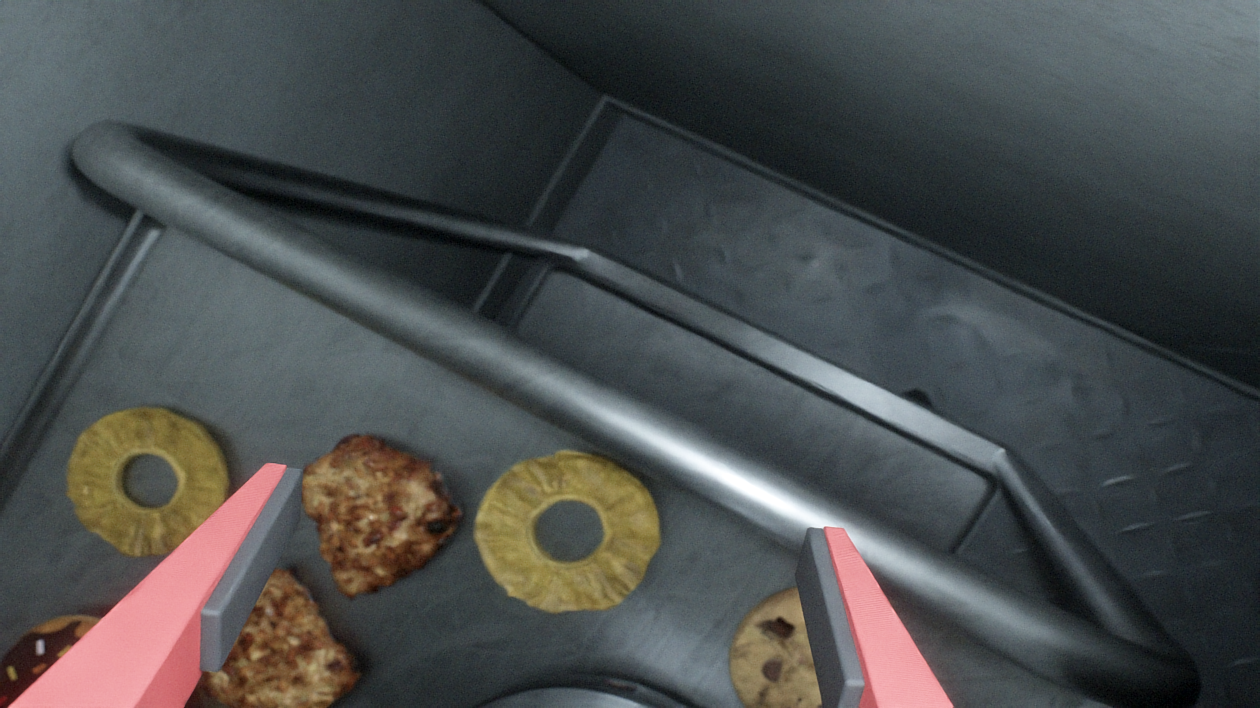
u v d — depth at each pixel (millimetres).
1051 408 1292
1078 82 363
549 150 1261
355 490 535
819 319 1345
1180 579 1264
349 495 535
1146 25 285
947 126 538
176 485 576
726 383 1164
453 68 959
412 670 550
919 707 119
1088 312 1192
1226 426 1255
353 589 541
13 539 594
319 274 439
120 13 603
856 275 1337
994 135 508
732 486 407
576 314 1196
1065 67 353
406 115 935
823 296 1344
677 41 666
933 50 408
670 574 525
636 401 421
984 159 580
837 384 1154
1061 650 385
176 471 568
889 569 395
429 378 549
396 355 552
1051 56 348
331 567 558
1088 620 526
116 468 574
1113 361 1279
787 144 940
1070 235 703
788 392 1151
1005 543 1301
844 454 1140
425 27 882
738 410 1161
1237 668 1251
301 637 543
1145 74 323
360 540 535
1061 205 609
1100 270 804
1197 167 399
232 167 580
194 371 574
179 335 576
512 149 1169
